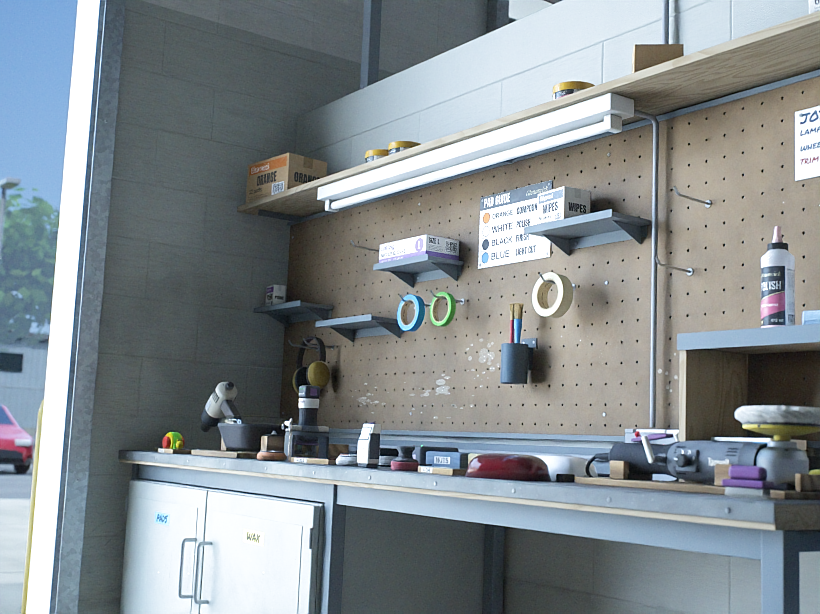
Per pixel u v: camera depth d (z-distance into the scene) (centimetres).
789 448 171.2
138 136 374.4
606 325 264.7
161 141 379.4
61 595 339.2
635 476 196.8
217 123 393.0
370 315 327.0
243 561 283.0
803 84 226.1
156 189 376.8
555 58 295.2
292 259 398.4
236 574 285.4
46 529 355.3
